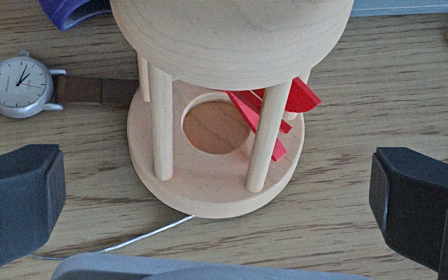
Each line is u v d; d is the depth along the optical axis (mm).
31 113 428
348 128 440
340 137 438
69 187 417
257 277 104
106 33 460
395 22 473
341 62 459
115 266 113
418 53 464
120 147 428
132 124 409
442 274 141
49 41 456
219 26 268
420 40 469
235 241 408
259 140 342
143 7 273
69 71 448
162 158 370
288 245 409
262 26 269
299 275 116
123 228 408
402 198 183
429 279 404
